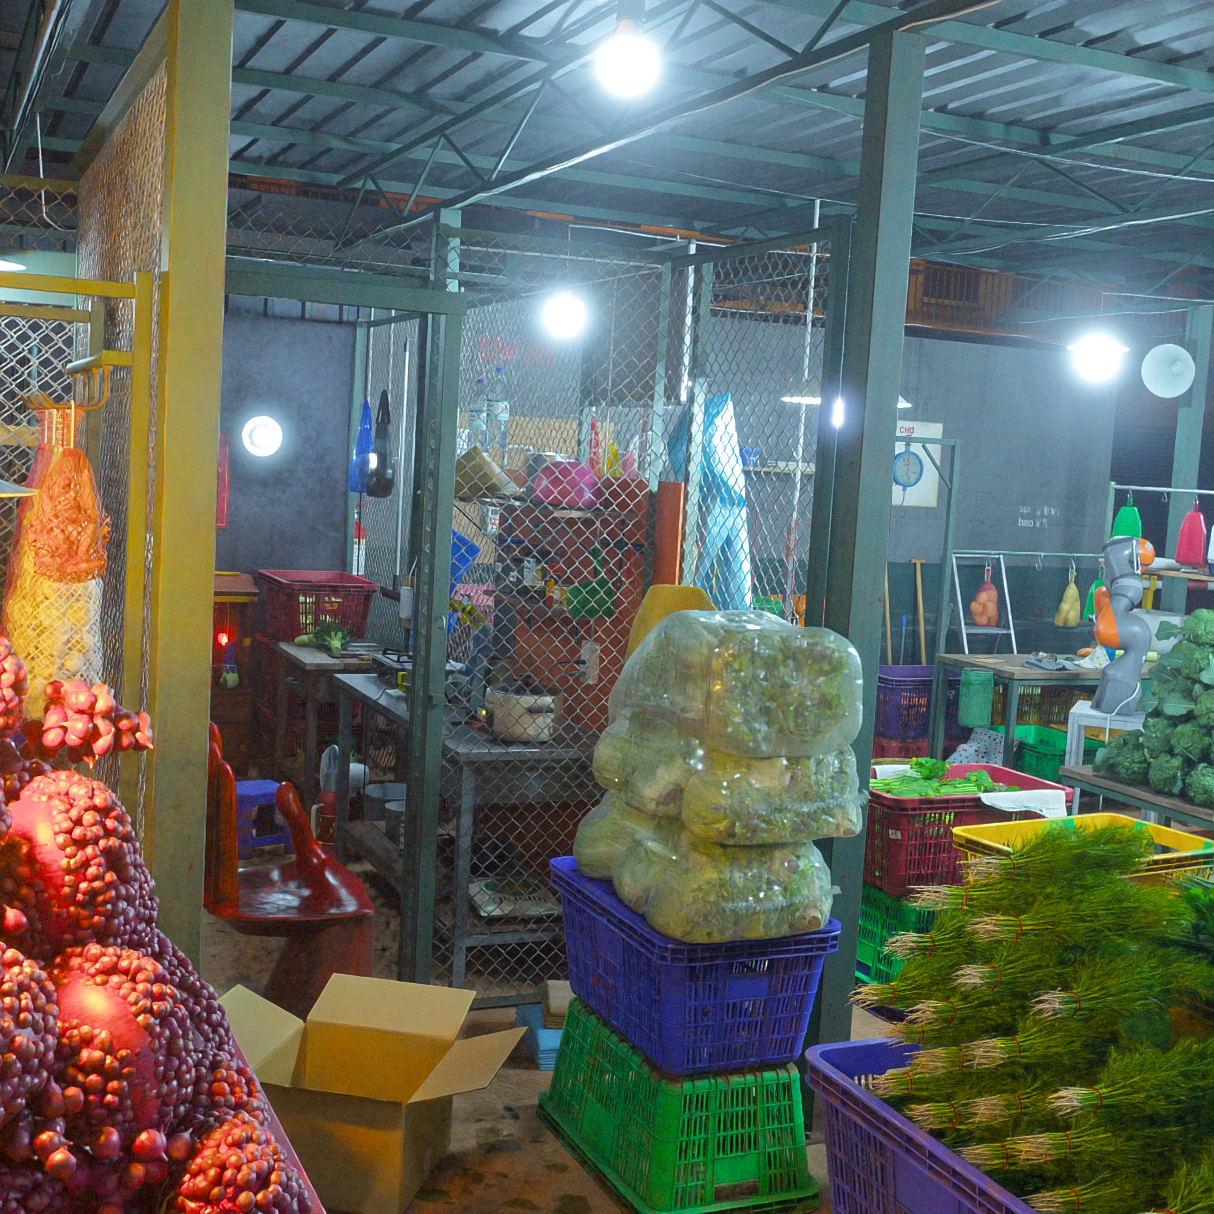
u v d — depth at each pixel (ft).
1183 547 26.775
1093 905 7.606
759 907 10.969
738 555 16.028
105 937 5.053
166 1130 4.939
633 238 39.634
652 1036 11.481
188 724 7.548
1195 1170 7.478
